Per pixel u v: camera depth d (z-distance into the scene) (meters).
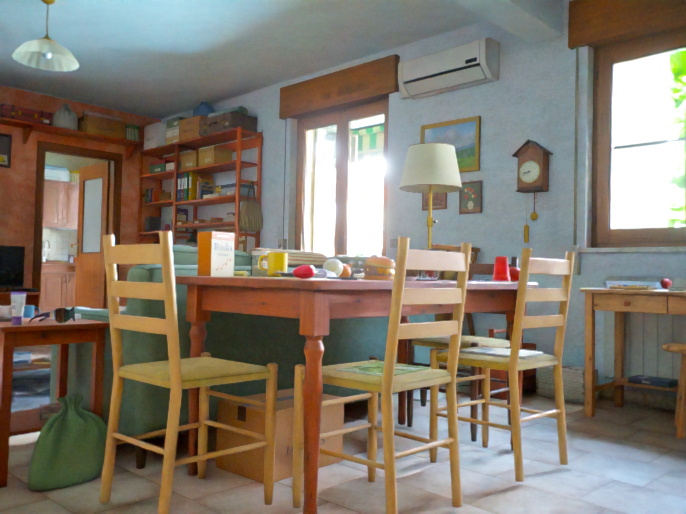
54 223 10.197
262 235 6.718
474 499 2.223
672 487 2.418
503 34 4.797
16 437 2.932
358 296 2.130
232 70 6.244
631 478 2.512
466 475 2.488
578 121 4.364
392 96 5.535
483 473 2.518
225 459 2.480
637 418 3.611
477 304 2.646
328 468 2.536
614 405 3.926
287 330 2.955
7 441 2.270
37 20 5.135
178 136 7.496
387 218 5.519
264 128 6.765
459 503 2.092
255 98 6.894
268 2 4.672
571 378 4.031
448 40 5.146
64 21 5.137
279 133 6.588
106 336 2.611
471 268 3.529
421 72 5.064
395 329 1.874
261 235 6.730
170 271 1.869
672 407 3.879
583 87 4.350
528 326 2.433
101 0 4.719
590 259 4.267
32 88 7.054
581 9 4.322
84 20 5.103
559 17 4.439
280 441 2.374
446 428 3.250
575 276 4.333
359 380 1.952
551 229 4.466
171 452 1.869
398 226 5.430
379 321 3.422
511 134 4.714
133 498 2.168
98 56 5.943
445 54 4.909
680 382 3.338
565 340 4.365
